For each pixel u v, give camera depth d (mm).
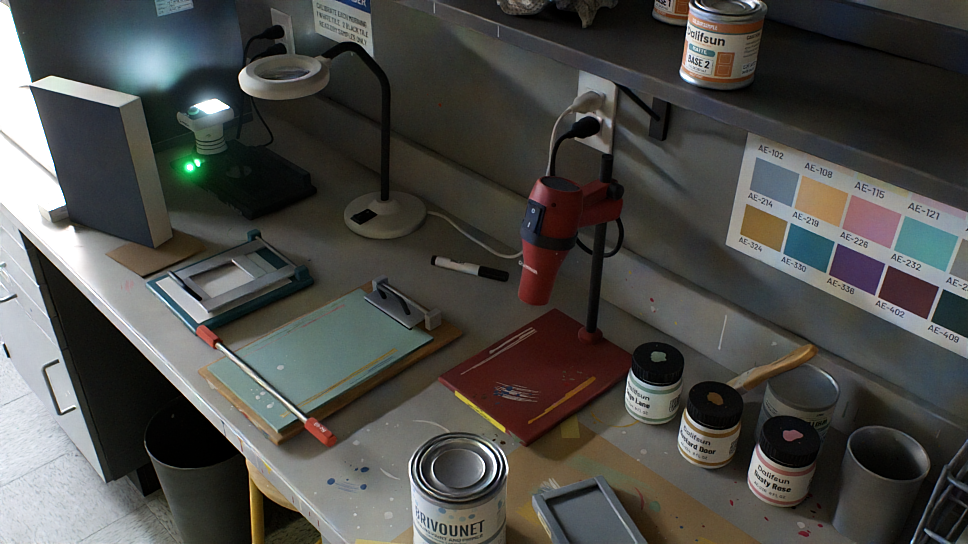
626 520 1028
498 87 1427
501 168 1503
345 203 1661
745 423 1187
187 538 2070
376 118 1720
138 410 2100
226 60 1829
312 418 1144
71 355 1919
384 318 1340
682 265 1289
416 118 1624
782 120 799
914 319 1051
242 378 1226
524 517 1053
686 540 1027
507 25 1003
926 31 900
